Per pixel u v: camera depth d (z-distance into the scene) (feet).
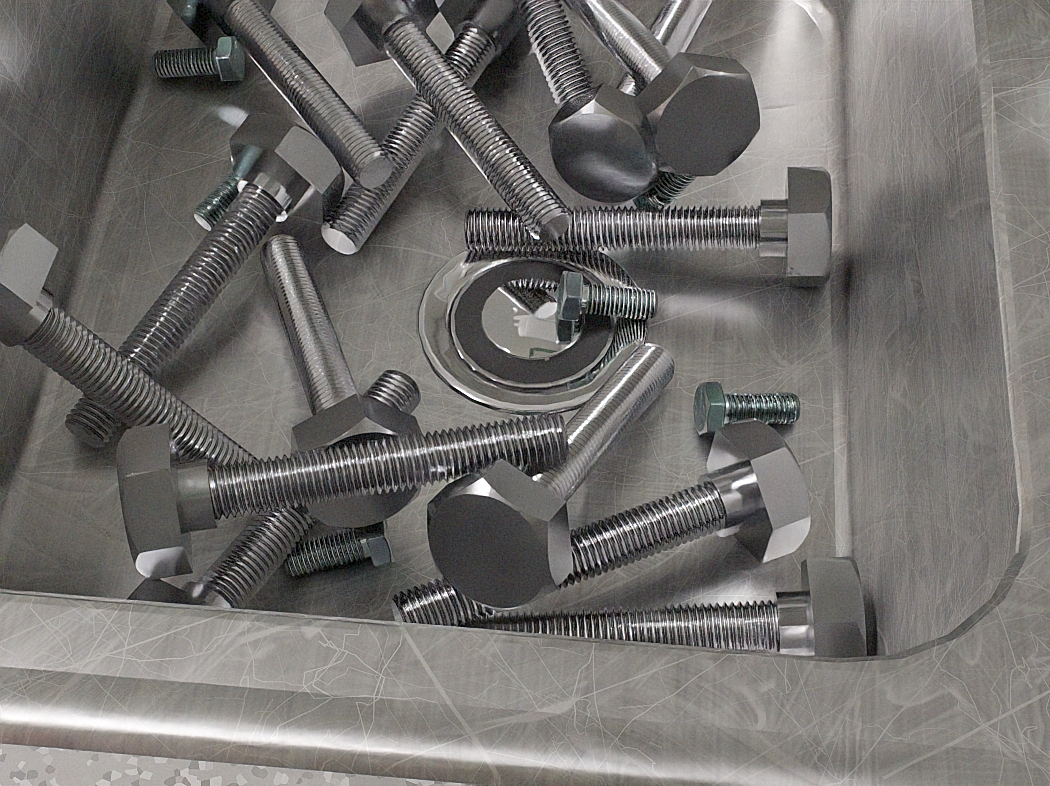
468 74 2.424
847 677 1.339
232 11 2.458
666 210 2.277
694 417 2.165
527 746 1.297
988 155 1.678
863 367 2.132
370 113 2.482
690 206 2.385
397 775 1.294
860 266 2.224
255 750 1.295
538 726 1.308
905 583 1.797
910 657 1.350
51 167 2.198
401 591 1.905
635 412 2.079
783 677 1.338
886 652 1.843
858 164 2.319
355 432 1.901
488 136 2.276
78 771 1.295
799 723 1.316
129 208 2.371
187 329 2.176
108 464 2.126
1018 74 1.730
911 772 1.288
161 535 1.795
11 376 2.094
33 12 2.122
